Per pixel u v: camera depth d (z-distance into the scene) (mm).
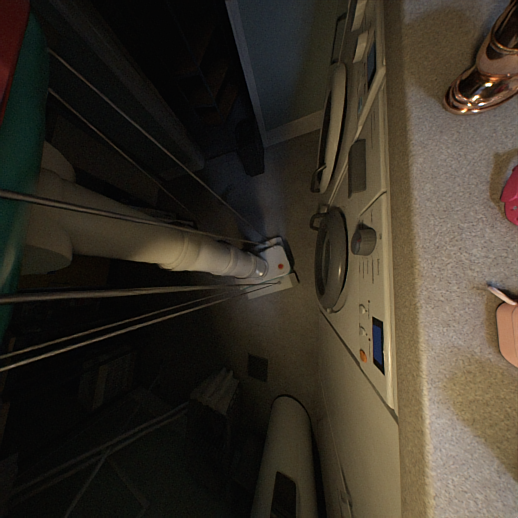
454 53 139
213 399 888
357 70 330
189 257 272
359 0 291
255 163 1136
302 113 1005
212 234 232
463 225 123
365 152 273
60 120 1115
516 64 99
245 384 1080
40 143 93
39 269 136
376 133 235
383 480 195
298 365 946
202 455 1013
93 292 89
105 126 1191
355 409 290
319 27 658
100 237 157
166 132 1209
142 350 1628
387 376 187
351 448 303
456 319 118
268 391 1004
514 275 109
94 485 842
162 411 1296
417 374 127
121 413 1267
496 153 120
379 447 206
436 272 126
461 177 127
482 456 105
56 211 124
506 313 103
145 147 1372
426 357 122
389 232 195
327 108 592
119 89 937
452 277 122
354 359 312
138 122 1141
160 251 227
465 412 110
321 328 711
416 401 127
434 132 138
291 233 1076
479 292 115
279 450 646
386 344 191
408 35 158
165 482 873
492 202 118
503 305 107
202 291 1368
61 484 838
